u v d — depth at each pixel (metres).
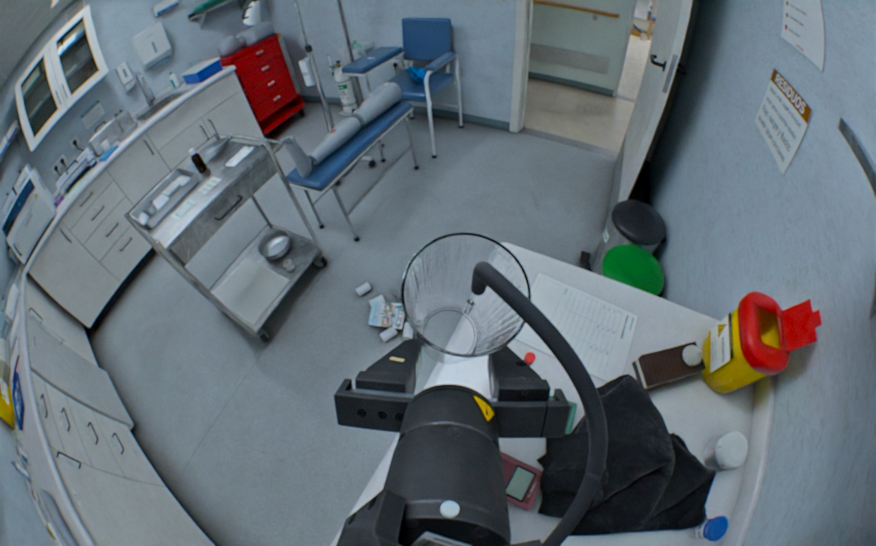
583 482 0.085
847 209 0.214
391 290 1.678
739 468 0.320
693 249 0.958
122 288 1.832
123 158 1.532
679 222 1.176
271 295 1.505
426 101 2.028
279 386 1.390
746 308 0.350
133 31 1.406
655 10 4.558
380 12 2.153
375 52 2.064
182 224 0.933
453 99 2.554
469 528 0.090
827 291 0.265
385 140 2.589
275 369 1.444
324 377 1.410
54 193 1.293
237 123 2.321
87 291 1.490
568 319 0.534
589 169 2.168
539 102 2.852
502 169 2.219
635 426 0.378
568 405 0.176
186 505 0.998
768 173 0.529
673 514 0.308
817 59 0.209
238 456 1.178
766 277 0.484
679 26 0.800
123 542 0.387
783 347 0.298
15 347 0.518
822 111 0.261
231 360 1.482
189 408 1.315
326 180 1.515
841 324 0.206
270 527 0.986
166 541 0.608
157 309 1.719
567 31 2.637
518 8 1.714
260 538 0.950
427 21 1.952
